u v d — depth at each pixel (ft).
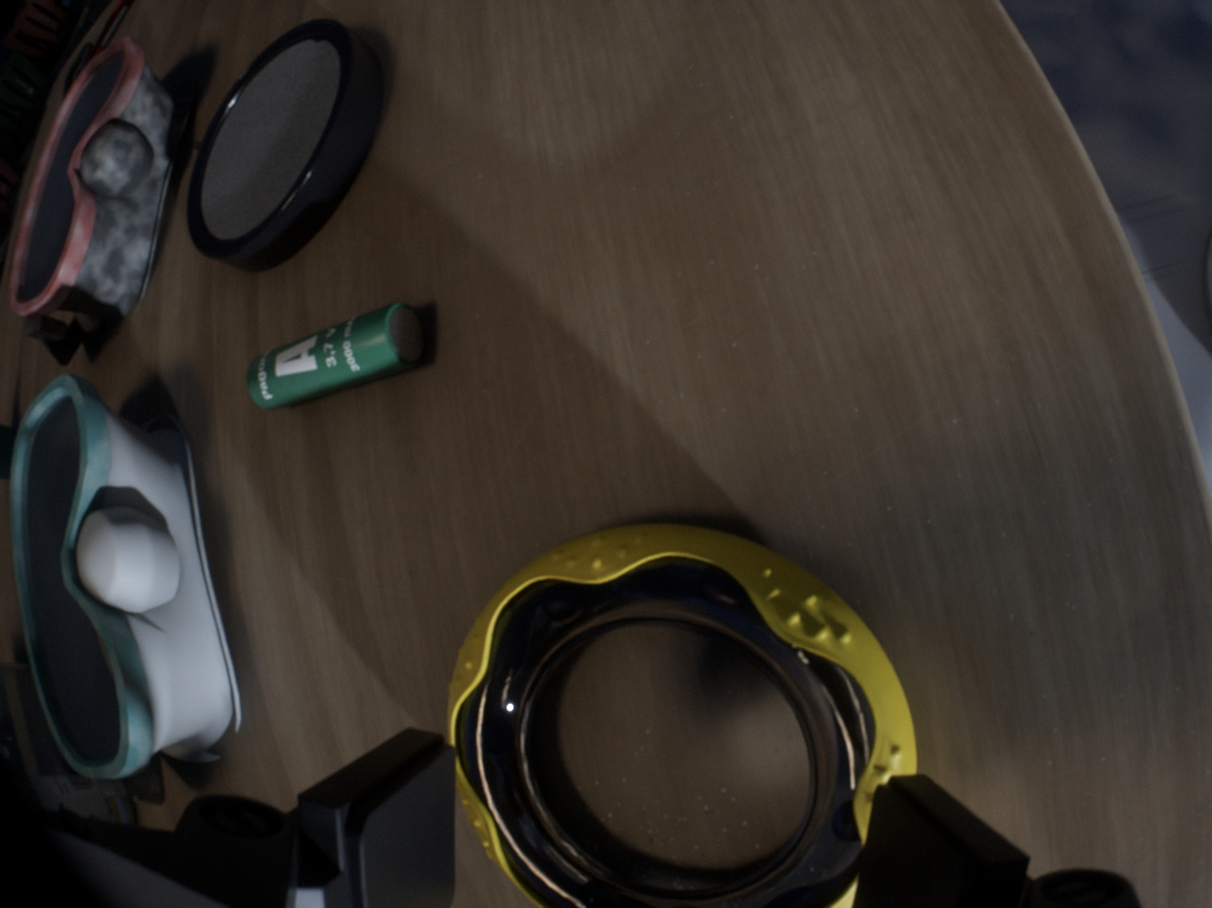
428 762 0.268
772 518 0.512
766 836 0.465
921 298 0.504
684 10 0.621
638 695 0.519
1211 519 0.403
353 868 0.184
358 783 0.213
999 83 0.510
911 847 0.243
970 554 0.461
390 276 0.677
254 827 0.164
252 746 0.651
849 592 0.484
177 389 0.797
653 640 0.523
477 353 0.622
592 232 0.605
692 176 0.583
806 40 0.573
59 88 1.552
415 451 0.627
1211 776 0.358
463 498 0.600
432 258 0.661
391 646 0.602
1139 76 0.977
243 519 0.702
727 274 0.557
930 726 0.445
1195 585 0.398
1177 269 0.917
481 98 0.683
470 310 0.633
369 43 0.780
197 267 0.828
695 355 0.553
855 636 0.426
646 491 0.547
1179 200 0.928
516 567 0.572
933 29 0.536
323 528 0.653
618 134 0.616
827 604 0.437
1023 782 0.413
